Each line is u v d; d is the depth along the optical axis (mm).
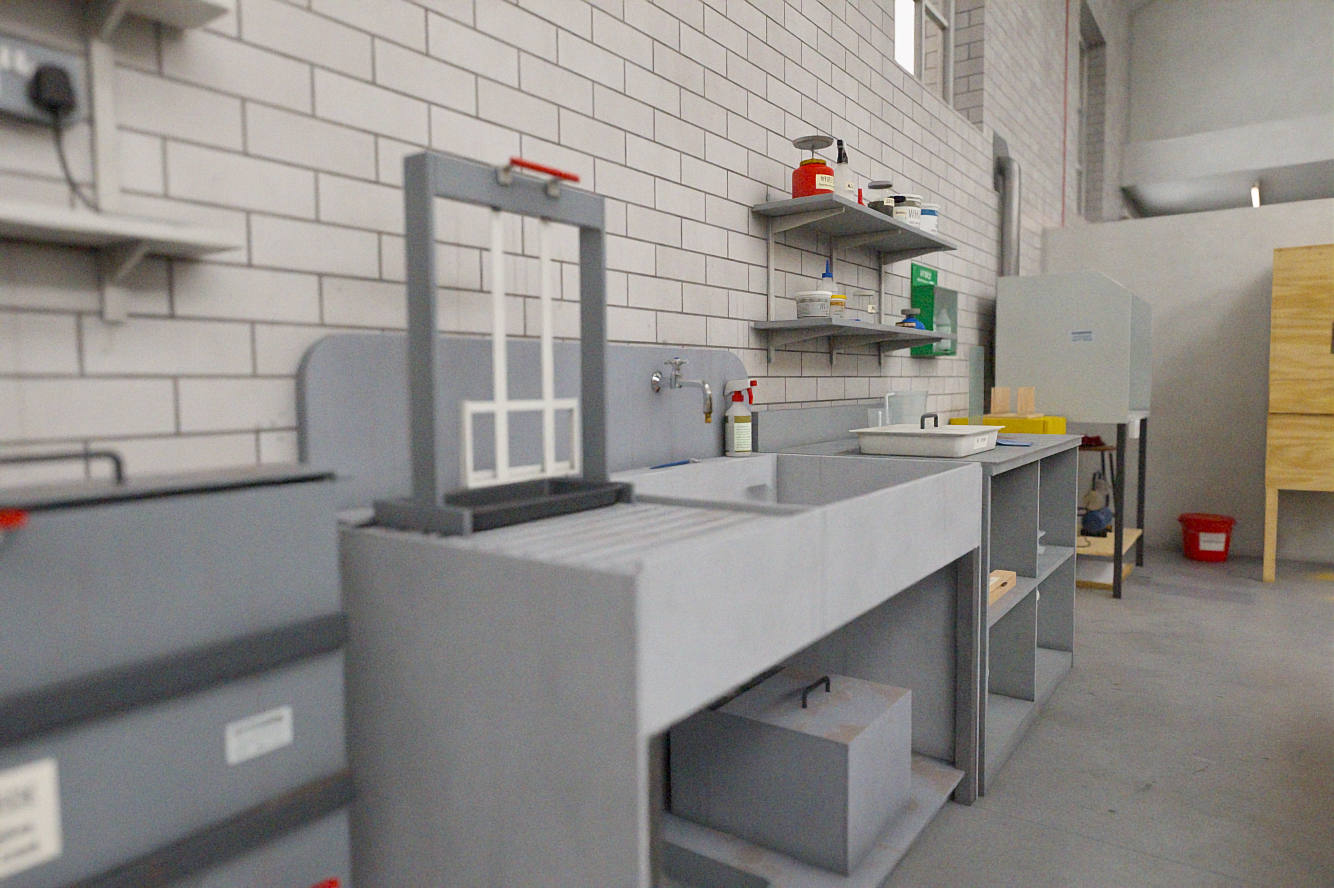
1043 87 5577
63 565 882
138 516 939
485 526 1261
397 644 1245
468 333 1656
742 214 2490
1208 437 5192
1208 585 4390
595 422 1563
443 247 1600
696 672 1075
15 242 1057
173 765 977
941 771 2141
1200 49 8284
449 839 1201
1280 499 5000
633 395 2035
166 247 1144
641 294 2104
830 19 2933
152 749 958
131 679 918
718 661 1118
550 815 1078
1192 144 7993
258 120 1303
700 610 1078
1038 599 3089
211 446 1260
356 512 1386
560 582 1043
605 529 1301
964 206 4249
